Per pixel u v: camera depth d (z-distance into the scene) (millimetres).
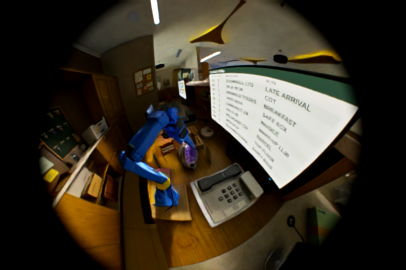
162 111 184
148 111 892
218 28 557
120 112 1255
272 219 112
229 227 151
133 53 655
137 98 1513
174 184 328
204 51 2228
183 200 254
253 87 173
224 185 281
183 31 680
